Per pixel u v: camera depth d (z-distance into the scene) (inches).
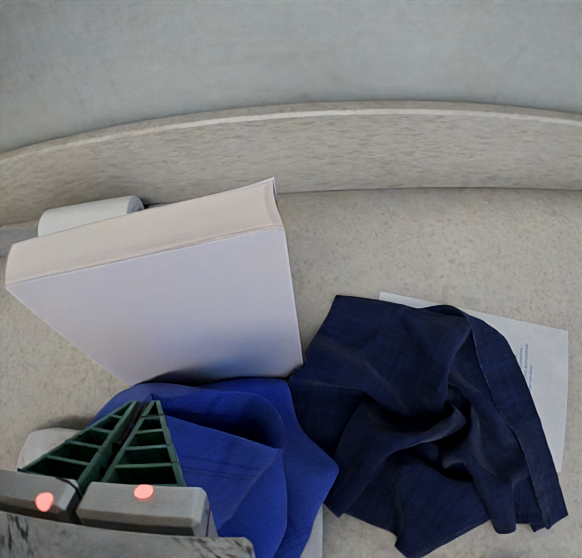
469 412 11.40
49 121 13.19
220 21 10.57
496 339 12.22
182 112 13.56
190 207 6.72
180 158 14.47
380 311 13.00
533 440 10.75
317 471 10.12
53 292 6.72
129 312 7.74
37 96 12.10
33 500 2.95
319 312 13.80
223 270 7.06
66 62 11.12
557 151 13.69
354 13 10.39
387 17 10.44
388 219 15.44
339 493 9.81
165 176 15.25
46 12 9.36
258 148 14.21
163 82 12.38
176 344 9.32
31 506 2.92
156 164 14.66
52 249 6.57
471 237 14.80
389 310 12.89
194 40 11.09
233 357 10.54
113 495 3.14
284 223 15.69
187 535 2.94
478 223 15.08
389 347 12.74
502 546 9.60
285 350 10.69
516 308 13.26
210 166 14.90
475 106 12.75
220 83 12.59
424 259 14.48
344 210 15.79
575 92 11.92
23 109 12.47
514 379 11.78
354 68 12.14
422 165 14.90
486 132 13.27
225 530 8.56
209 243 6.37
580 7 9.06
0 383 13.25
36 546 2.34
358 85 12.73
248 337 9.61
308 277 14.48
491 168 14.84
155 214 6.71
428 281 14.05
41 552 2.30
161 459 4.19
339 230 15.35
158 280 6.96
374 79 12.49
